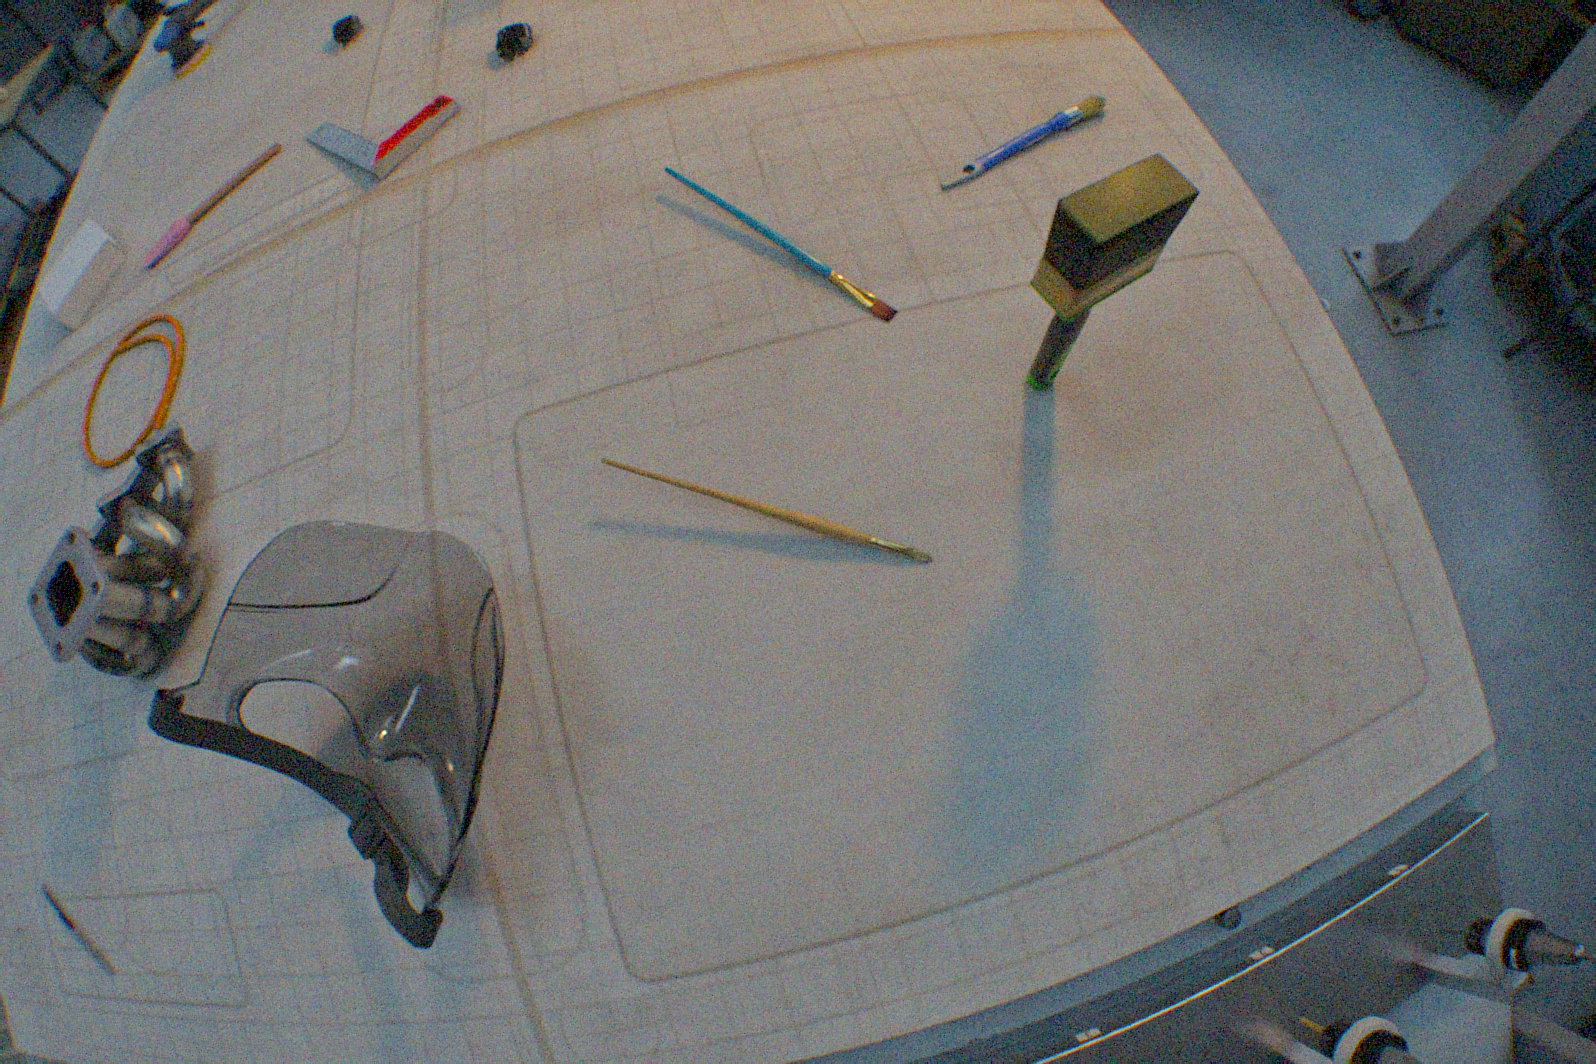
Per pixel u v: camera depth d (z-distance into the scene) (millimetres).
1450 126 1886
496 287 695
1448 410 1515
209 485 641
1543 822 1183
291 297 710
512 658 584
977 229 701
